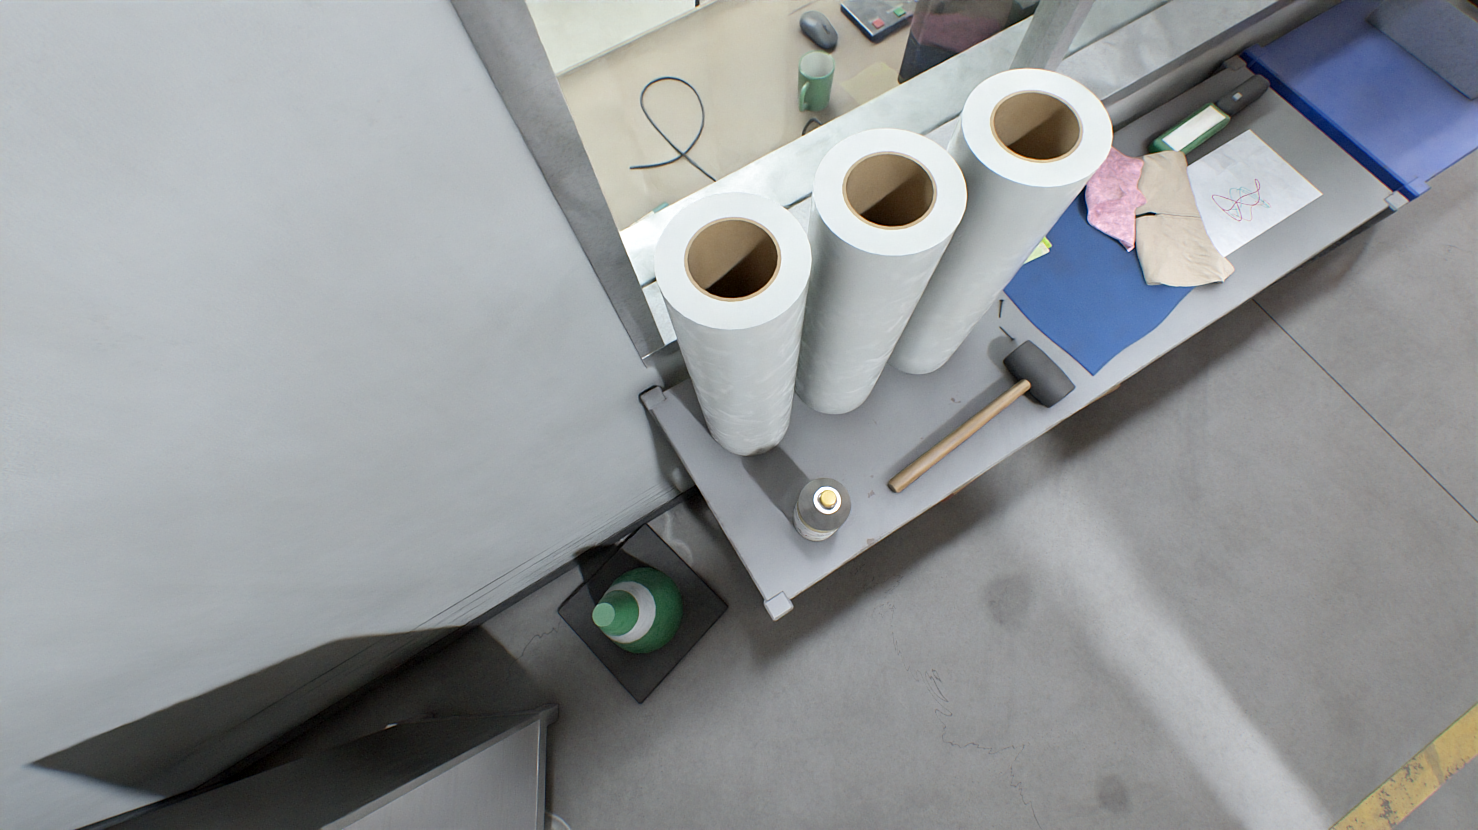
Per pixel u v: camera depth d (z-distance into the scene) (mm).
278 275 420
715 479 884
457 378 642
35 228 318
